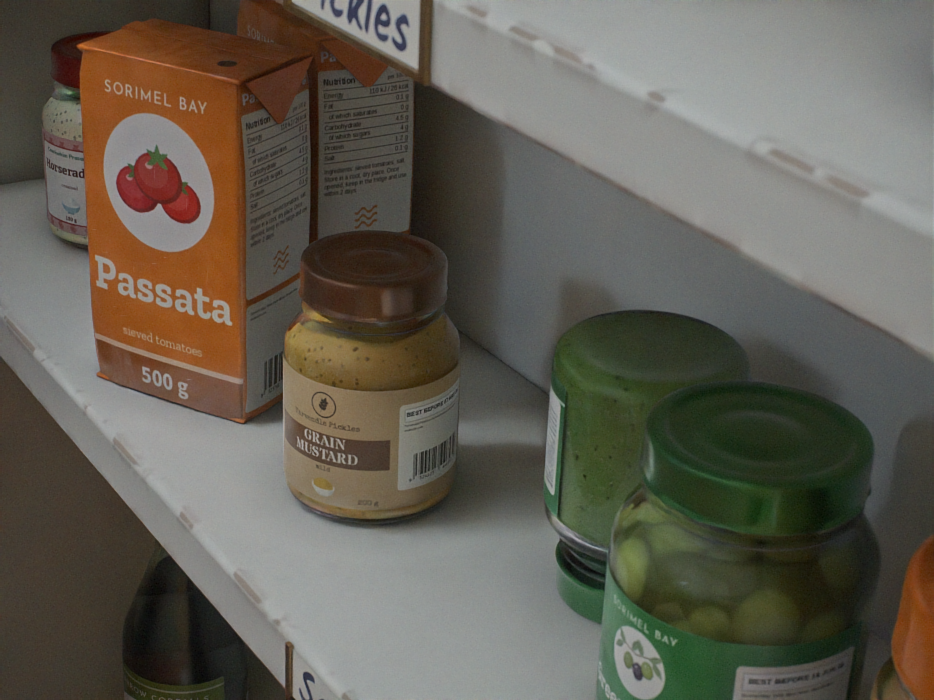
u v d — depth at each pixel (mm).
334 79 688
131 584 1039
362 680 547
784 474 458
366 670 551
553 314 708
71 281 798
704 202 346
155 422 686
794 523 454
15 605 1003
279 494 642
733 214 339
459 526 628
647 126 356
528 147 699
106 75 655
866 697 549
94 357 732
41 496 984
